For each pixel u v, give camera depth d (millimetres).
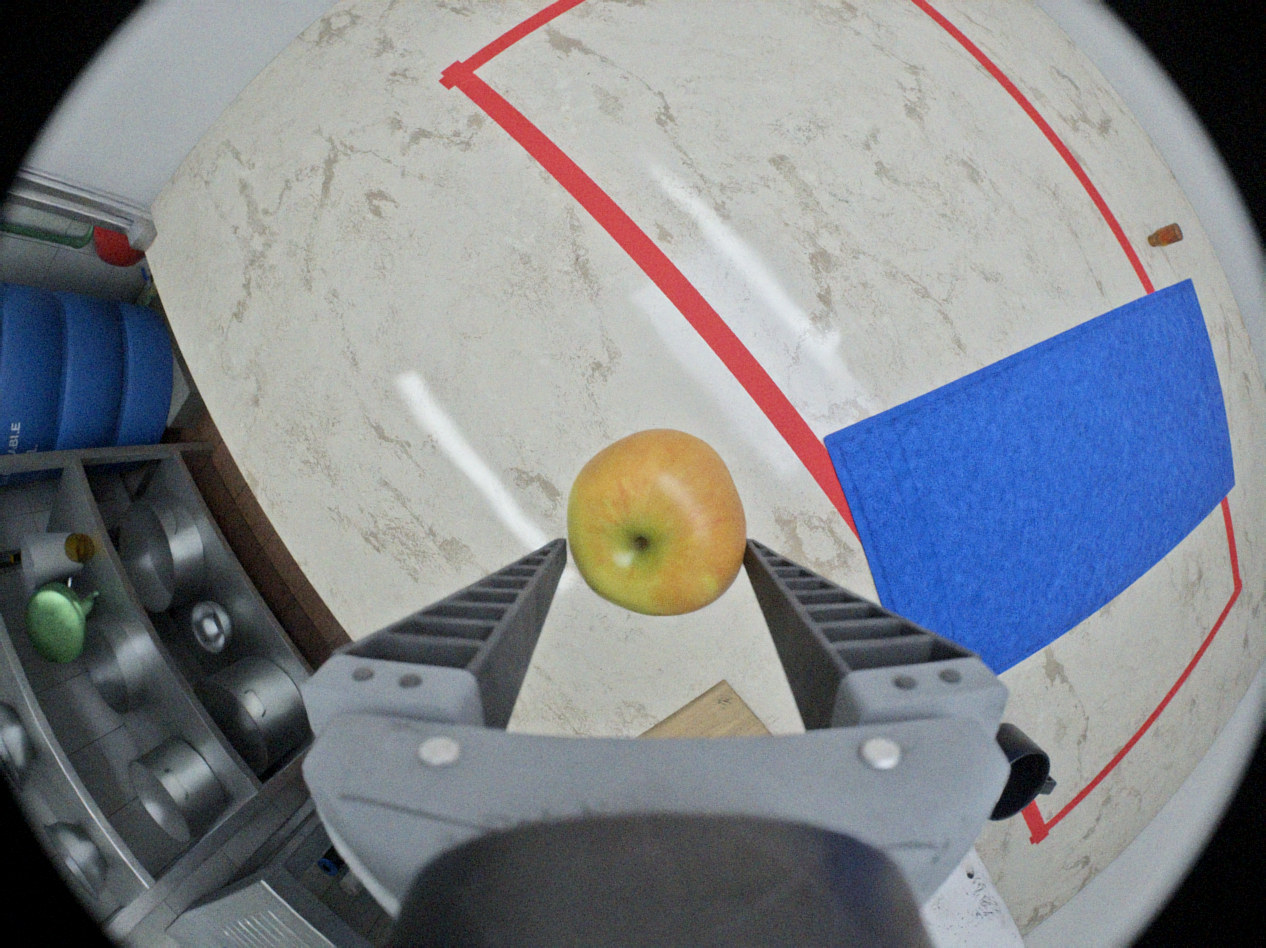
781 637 133
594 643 484
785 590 135
